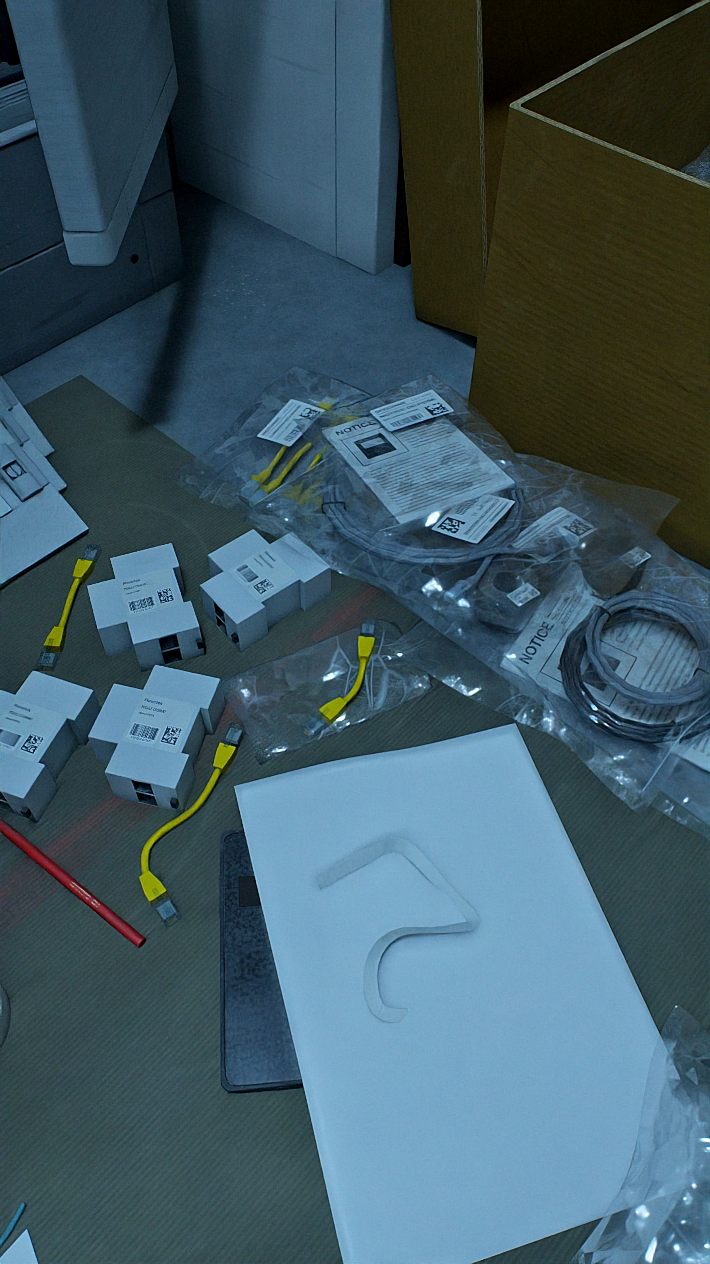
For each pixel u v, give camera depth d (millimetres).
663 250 610
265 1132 498
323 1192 481
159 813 615
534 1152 493
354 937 554
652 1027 533
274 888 571
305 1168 488
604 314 675
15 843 595
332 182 980
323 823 599
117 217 665
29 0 529
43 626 711
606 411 729
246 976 540
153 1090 511
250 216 1101
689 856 598
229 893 571
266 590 689
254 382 905
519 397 787
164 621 670
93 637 705
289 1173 487
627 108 752
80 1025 532
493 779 632
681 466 710
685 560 763
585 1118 504
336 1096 499
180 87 1054
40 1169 487
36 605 724
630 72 724
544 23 908
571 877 589
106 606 679
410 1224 469
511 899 580
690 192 573
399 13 770
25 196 821
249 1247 466
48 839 602
